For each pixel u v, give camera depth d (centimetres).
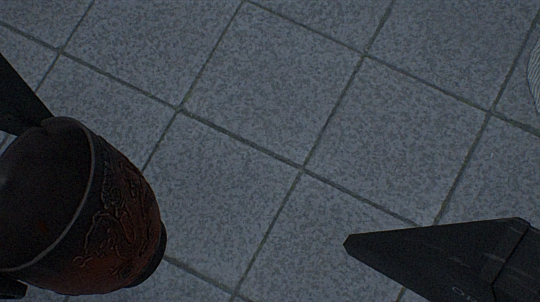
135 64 72.8
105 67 72.8
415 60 72.4
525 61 72.2
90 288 49.2
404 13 73.5
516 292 36.0
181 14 73.9
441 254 38.7
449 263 38.0
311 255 68.2
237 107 71.6
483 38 72.8
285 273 67.8
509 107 71.1
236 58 72.7
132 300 67.5
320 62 72.5
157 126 71.3
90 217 46.4
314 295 67.3
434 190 69.4
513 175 69.6
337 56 72.6
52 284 48.3
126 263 49.0
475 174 69.7
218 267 68.1
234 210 69.3
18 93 49.1
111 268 48.4
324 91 71.8
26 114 49.6
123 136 71.1
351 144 70.5
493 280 36.2
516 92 71.4
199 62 72.7
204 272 68.0
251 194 69.6
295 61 72.6
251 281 67.7
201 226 69.0
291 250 68.3
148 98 71.9
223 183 69.9
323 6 73.9
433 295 42.2
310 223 68.9
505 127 70.7
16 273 47.1
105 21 73.9
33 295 67.8
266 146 70.6
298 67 72.4
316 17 73.6
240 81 72.2
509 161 69.9
